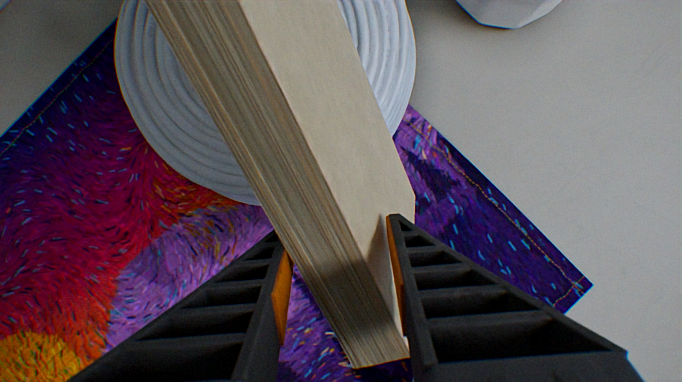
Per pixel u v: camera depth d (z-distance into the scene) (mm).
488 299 124
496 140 330
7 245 336
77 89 335
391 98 277
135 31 277
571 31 329
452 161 329
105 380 109
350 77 201
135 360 113
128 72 278
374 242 167
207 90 131
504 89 330
